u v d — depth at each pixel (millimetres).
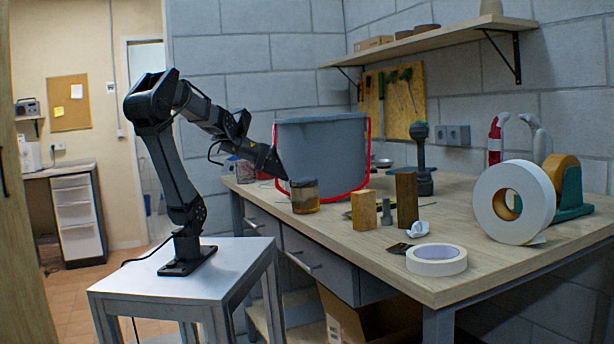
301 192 1152
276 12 2143
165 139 853
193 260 926
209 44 2027
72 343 2148
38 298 1756
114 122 3854
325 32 2264
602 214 876
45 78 3525
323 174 1264
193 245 929
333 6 2265
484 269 670
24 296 1727
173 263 892
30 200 3592
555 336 1247
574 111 1115
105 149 3846
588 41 1029
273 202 1355
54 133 3632
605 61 992
